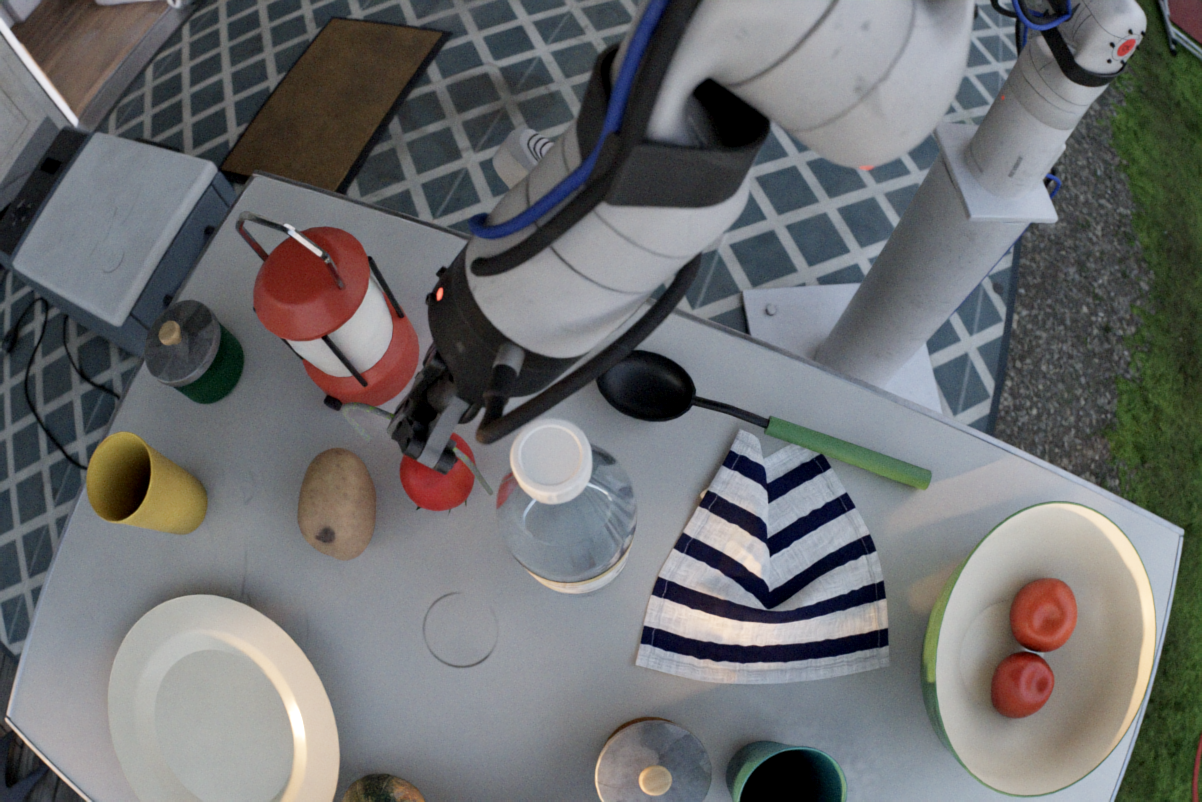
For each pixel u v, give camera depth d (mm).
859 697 538
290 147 1595
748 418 591
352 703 551
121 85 1767
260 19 1801
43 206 1143
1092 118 1613
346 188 1555
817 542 581
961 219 760
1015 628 515
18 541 1315
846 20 172
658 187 227
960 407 1348
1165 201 1521
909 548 576
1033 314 1413
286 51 1738
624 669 556
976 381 1364
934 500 588
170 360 575
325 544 552
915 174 1531
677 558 582
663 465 608
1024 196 722
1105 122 1607
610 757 467
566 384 280
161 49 1805
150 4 1913
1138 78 1689
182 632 556
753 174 1534
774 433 590
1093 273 1445
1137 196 1523
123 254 1077
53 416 1413
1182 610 1169
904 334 1037
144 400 645
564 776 529
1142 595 461
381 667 561
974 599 546
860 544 578
